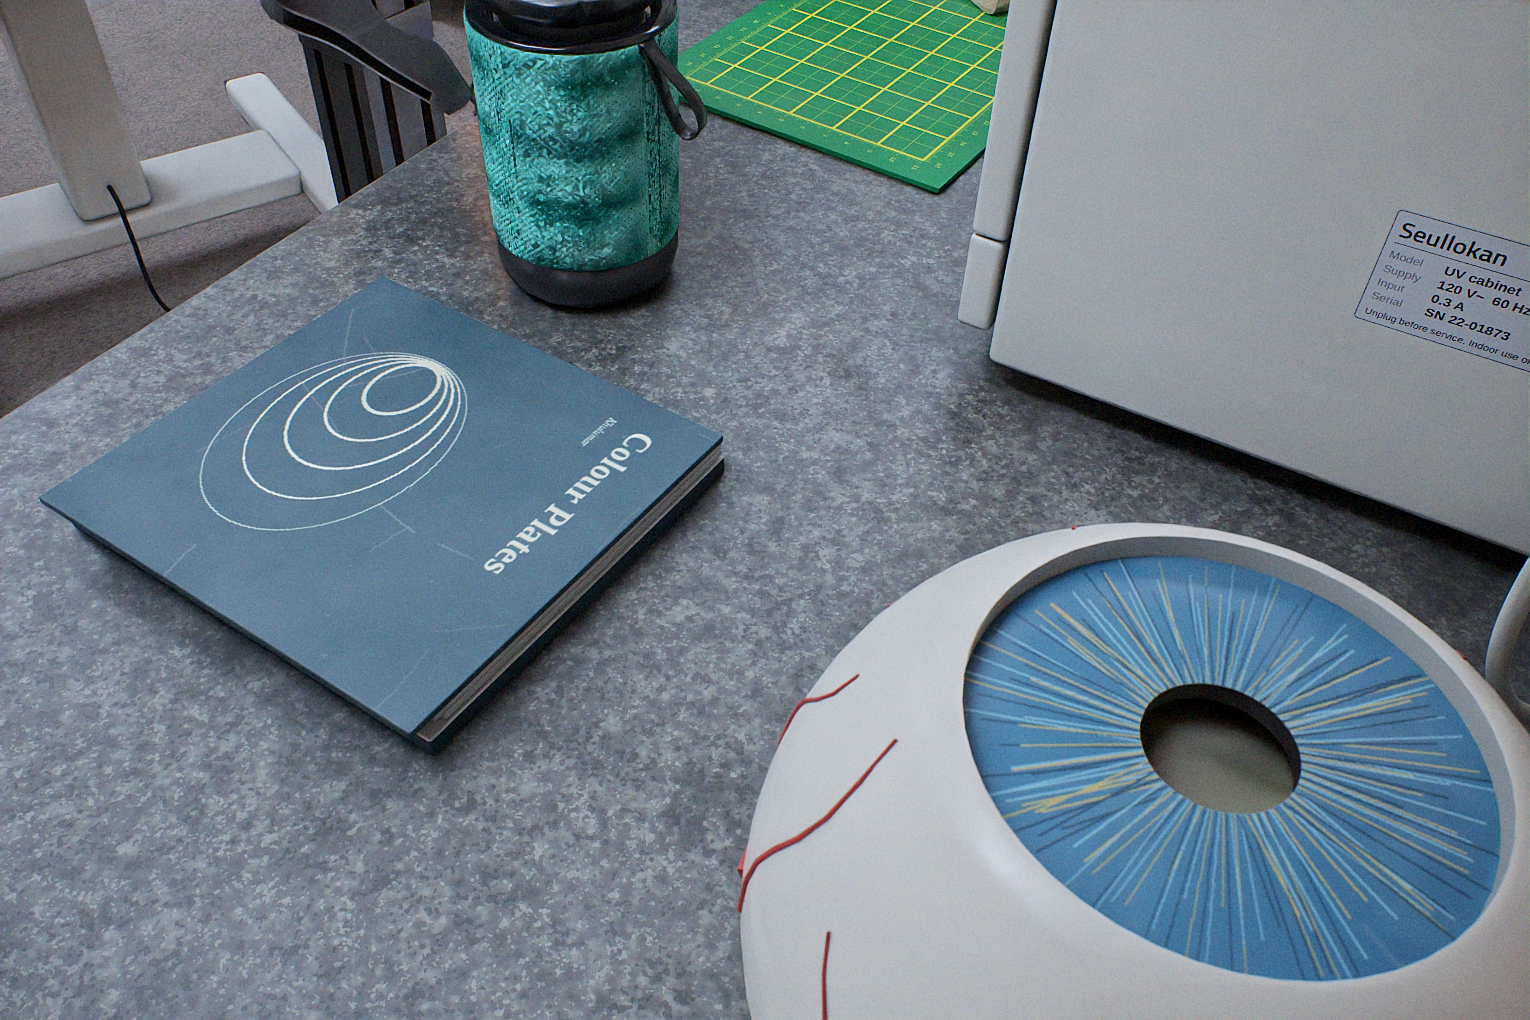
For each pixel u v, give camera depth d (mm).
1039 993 161
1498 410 413
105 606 425
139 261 1858
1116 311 463
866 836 181
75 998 333
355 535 424
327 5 480
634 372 517
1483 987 159
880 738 188
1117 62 409
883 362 525
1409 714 190
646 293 554
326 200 1925
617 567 436
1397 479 446
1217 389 461
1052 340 484
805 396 509
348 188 951
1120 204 437
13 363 1855
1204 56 394
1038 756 183
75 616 421
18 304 1952
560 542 424
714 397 507
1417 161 381
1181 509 470
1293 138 395
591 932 349
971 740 184
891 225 596
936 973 168
